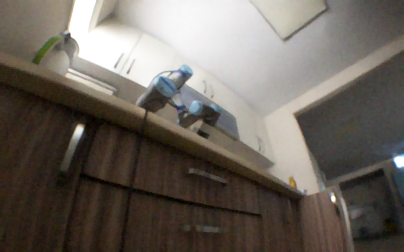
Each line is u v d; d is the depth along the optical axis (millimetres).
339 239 730
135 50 1177
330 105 1971
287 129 2025
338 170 3981
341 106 1934
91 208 334
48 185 293
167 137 508
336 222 782
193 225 442
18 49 355
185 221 471
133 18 1244
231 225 580
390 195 3636
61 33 410
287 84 1816
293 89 1867
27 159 279
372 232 4066
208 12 1195
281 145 2049
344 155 3199
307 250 897
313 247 867
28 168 275
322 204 906
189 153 590
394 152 2760
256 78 1817
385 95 1490
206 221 517
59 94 344
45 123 326
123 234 268
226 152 612
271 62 1587
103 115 422
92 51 912
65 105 381
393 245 1574
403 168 2639
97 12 879
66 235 295
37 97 328
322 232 847
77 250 282
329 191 883
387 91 1419
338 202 807
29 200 258
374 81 1380
